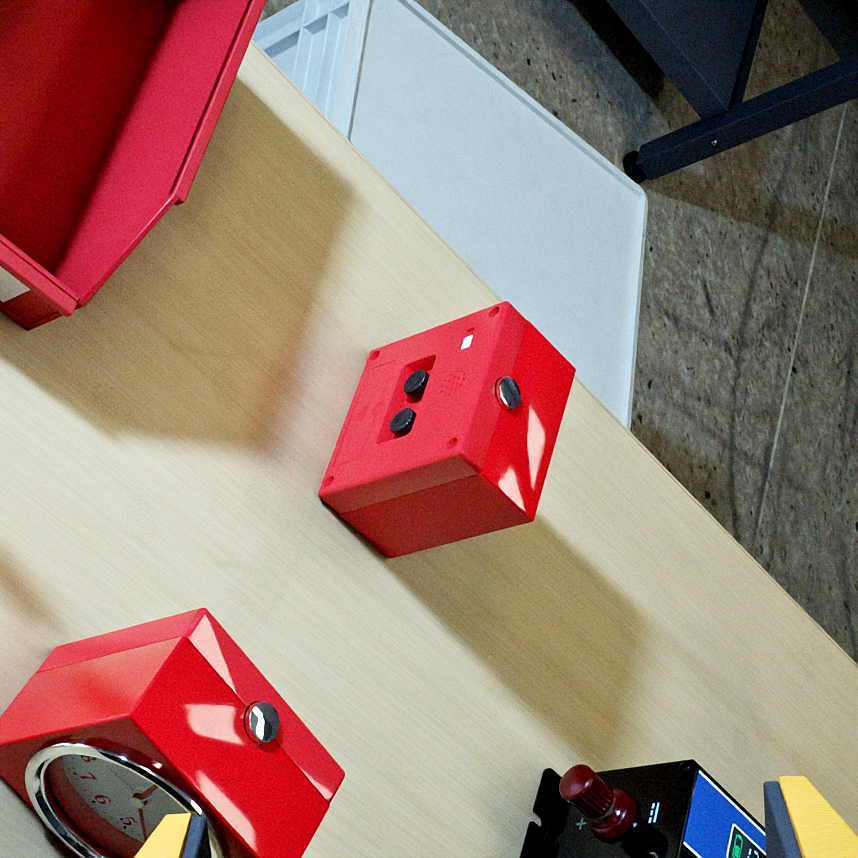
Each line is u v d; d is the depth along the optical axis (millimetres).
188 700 639
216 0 803
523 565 940
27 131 759
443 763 861
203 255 822
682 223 2610
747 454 2595
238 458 809
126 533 752
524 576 939
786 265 2806
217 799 639
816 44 3049
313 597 823
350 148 915
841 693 1144
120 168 766
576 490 989
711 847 858
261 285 845
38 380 737
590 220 1672
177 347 797
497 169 1583
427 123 1525
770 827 235
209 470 794
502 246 1563
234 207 844
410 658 861
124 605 743
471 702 886
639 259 1708
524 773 903
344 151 911
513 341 827
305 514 831
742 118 2399
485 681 897
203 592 776
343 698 822
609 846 868
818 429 2762
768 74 2902
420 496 815
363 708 830
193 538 778
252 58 877
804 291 2829
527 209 1603
